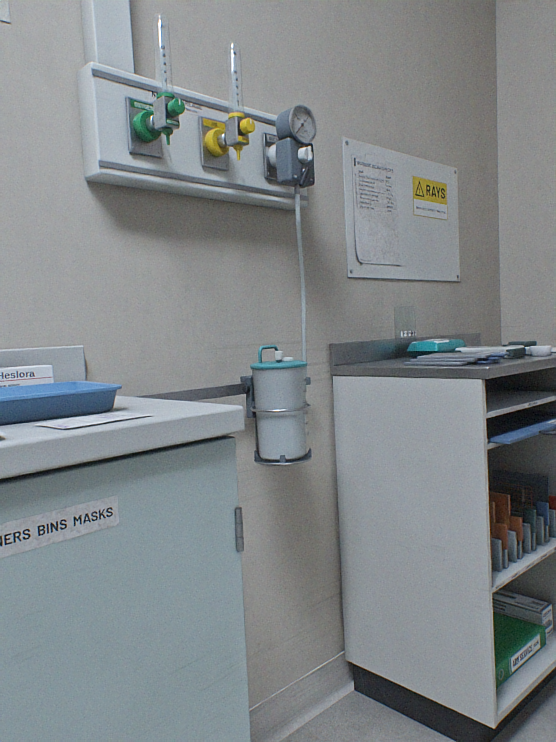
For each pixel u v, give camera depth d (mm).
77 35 1171
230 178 1352
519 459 1819
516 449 1823
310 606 1634
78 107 1173
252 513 1488
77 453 677
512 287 2313
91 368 1195
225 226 1421
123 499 730
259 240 1494
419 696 1567
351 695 1702
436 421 1444
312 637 1641
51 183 1138
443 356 1476
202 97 1298
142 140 1190
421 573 1508
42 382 1019
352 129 1731
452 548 1441
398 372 1505
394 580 1568
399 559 1552
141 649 750
